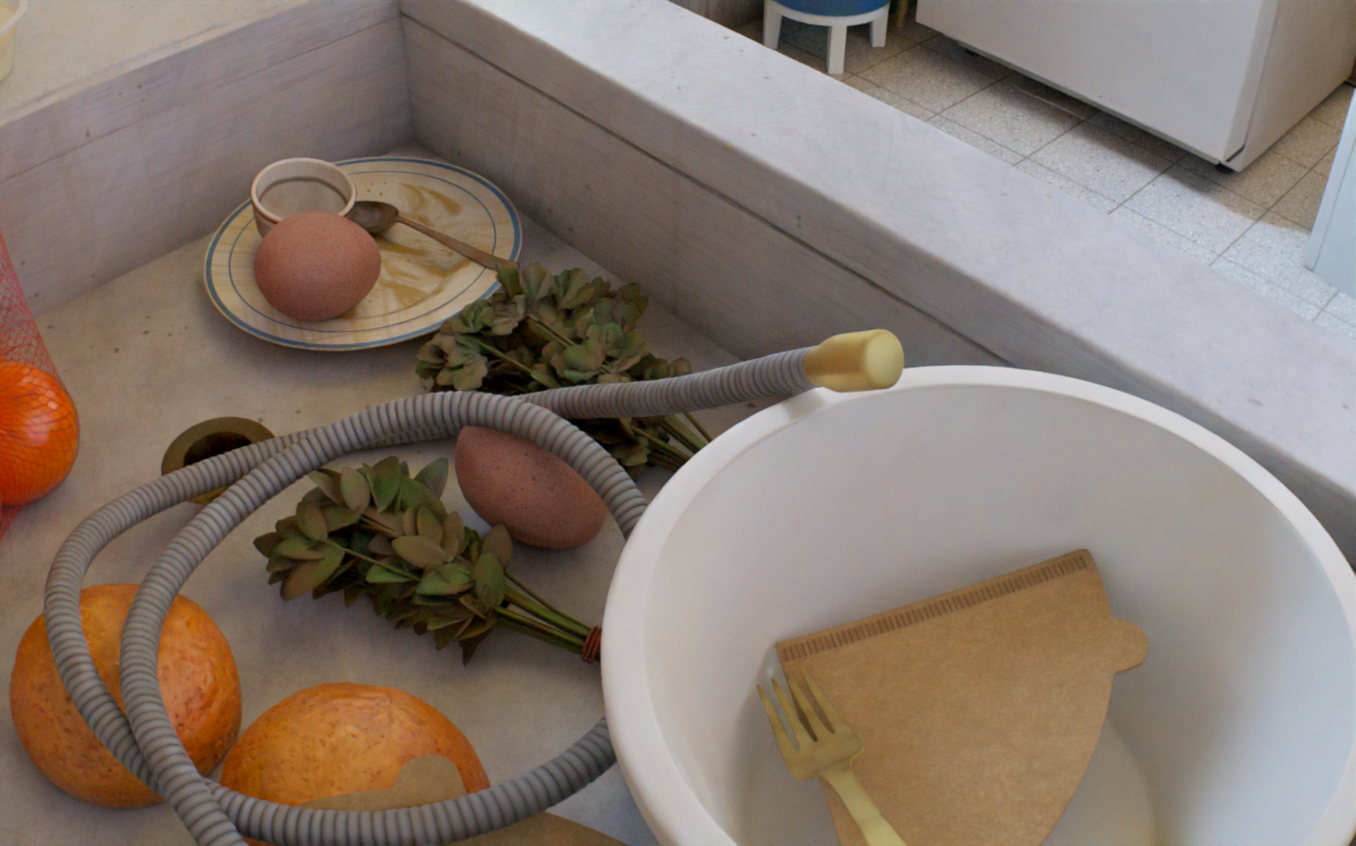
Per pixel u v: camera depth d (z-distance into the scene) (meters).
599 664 0.544
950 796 0.435
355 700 0.467
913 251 0.579
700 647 0.457
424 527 0.551
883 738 0.459
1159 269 0.567
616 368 0.647
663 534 0.438
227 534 0.534
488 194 0.796
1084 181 2.329
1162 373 0.511
